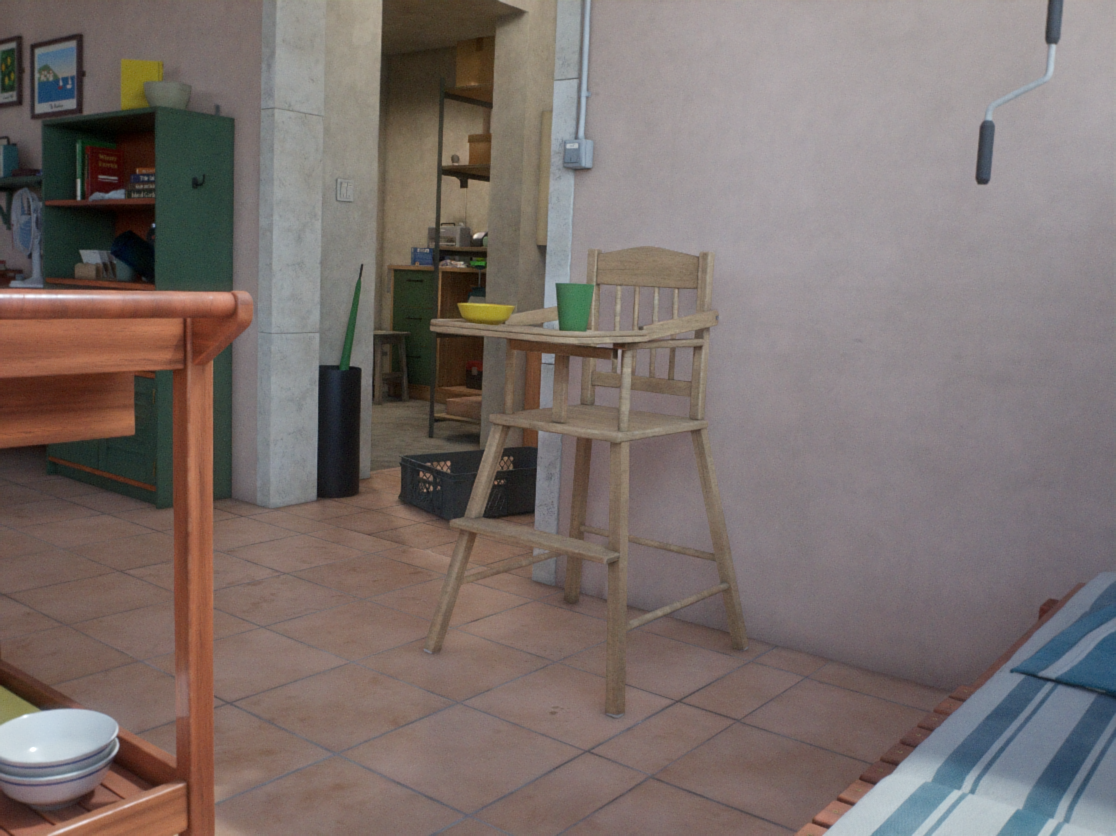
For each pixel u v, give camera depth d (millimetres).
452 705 2113
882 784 1047
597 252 2540
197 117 3571
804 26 2387
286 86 3563
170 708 2029
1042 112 2095
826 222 2394
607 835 1643
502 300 5030
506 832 1638
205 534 1231
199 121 3578
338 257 4093
